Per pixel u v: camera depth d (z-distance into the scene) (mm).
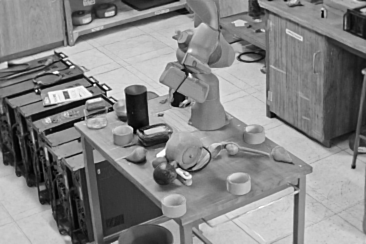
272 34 5066
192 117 3565
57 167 4382
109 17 6907
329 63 4715
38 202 4624
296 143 5076
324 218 4333
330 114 4887
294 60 4943
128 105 3484
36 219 4470
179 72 2947
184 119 3644
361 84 4939
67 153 4146
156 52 6504
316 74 4789
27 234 4344
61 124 4436
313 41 4721
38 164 4712
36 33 6497
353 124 5040
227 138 3469
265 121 5359
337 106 4894
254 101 5630
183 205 2957
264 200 4524
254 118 5405
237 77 5998
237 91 5786
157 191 3125
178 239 4240
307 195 4544
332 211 4388
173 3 7162
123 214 4260
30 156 4834
